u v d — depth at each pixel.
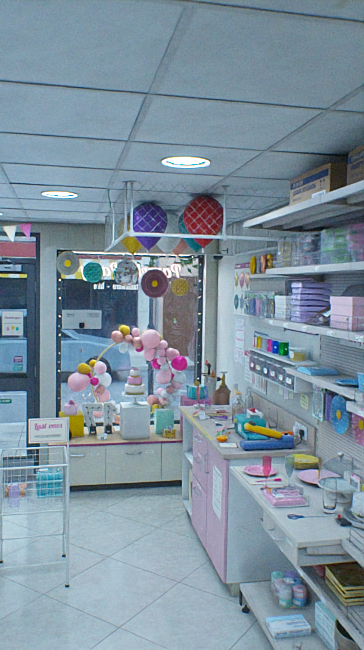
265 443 3.550
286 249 3.140
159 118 2.055
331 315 2.578
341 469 3.111
